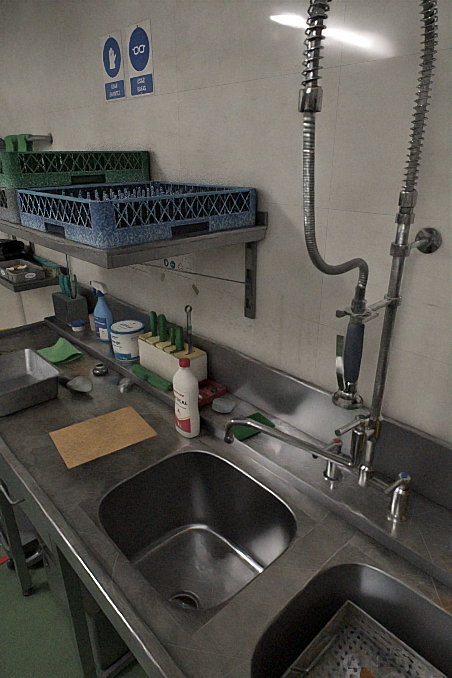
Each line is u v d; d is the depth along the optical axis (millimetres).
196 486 1379
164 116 1466
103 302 1961
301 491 1164
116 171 1491
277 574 937
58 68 1890
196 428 1378
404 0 854
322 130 1057
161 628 833
